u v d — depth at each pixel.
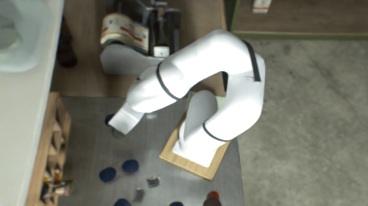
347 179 2.154
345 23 2.683
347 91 2.497
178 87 0.724
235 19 2.385
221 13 1.446
